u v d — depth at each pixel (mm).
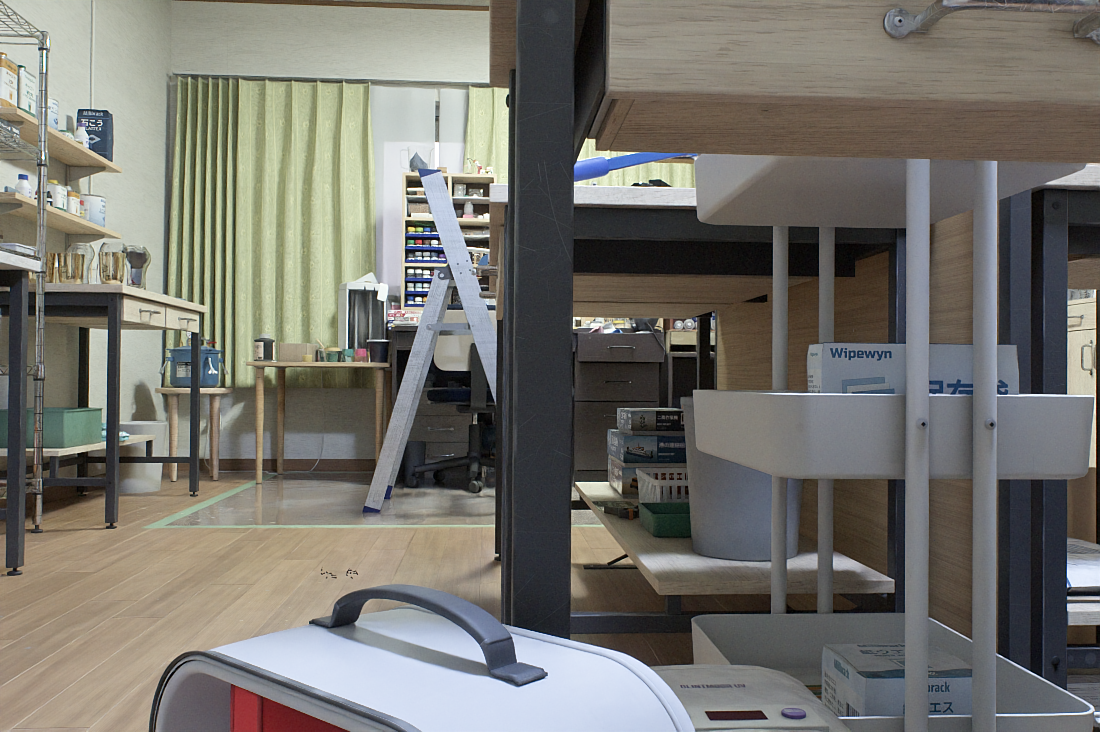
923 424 827
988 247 836
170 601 2023
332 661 394
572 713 358
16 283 2281
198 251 4828
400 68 5010
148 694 1427
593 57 568
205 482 4346
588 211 1293
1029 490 1123
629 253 1451
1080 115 569
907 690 833
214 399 4419
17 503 2276
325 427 4963
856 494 1592
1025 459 859
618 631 1290
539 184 502
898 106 525
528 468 500
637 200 1278
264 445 4941
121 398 4309
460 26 5034
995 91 515
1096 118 575
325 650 409
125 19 4316
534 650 414
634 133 618
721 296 1781
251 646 418
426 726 328
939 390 899
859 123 590
